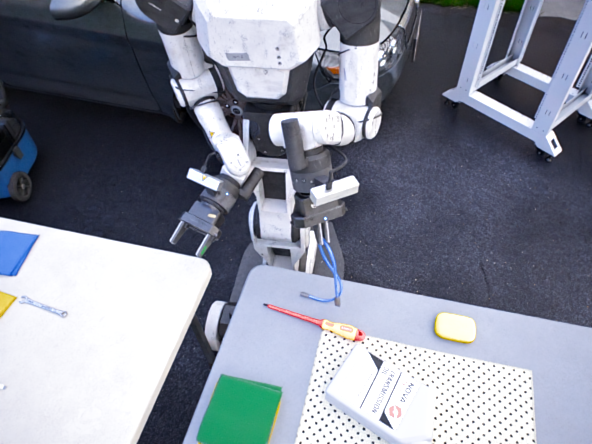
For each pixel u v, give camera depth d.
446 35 3.533
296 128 0.814
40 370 1.049
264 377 1.030
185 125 2.840
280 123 0.862
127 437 0.949
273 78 1.012
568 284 2.021
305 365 1.047
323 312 1.136
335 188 0.810
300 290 1.180
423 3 3.921
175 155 2.654
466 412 0.968
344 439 0.938
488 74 2.857
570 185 2.429
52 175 2.564
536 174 2.489
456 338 1.063
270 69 0.993
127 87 2.464
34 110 2.988
